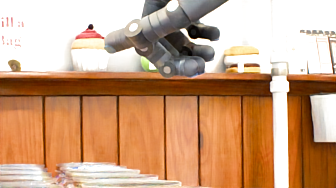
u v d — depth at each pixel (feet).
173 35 2.795
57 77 8.403
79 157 8.750
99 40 8.643
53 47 8.777
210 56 2.771
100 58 8.611
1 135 8.453
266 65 9.705
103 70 8.708
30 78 8.309
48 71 8.385
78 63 8.580
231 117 9.423
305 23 9.934
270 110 9.610
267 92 9.529
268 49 9.726
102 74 8.578
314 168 9.789
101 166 7.161
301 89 9.668
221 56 9.496
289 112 9.700
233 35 9.566
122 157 8.920
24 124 8.547
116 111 8.925
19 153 8.511
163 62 2.655
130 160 8.950
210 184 9.286
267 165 9.560
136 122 8.997
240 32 9.602
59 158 8.667
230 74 9.119
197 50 2.778
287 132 9.678
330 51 9.868
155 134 9.071
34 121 8.589
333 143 9.906
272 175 9.578
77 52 8.568
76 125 8.755
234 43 9.566
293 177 9.677
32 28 8.664
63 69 8.806
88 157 8.783
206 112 9.312
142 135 9.014
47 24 8.765
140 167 8.987
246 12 9.644
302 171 9.751
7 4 8.614
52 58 8.768
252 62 9.273
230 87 9.304
